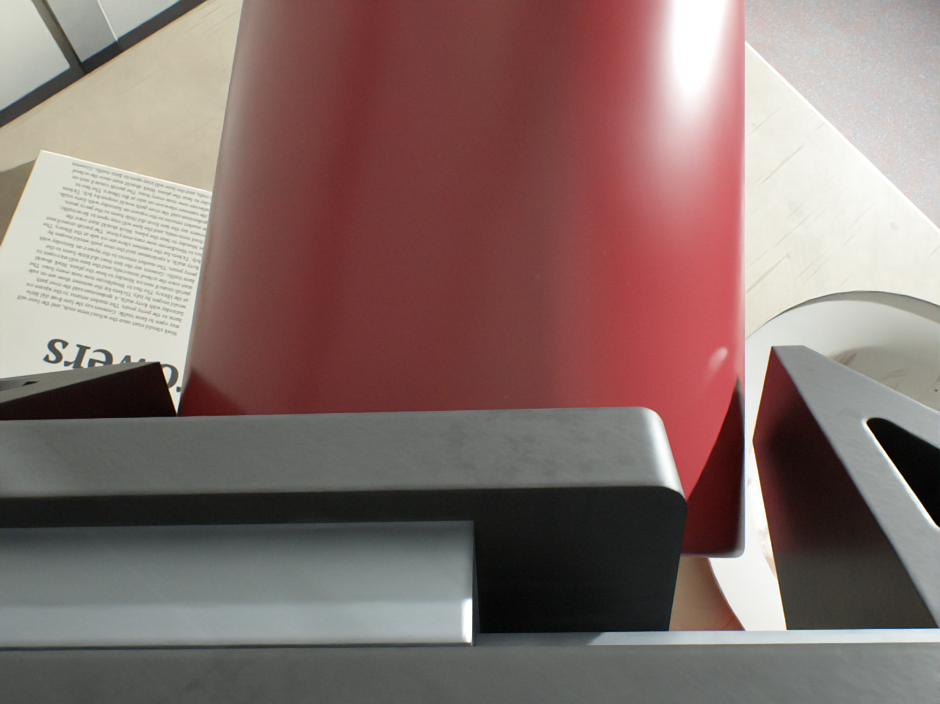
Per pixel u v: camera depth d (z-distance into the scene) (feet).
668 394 0.282
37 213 1.216
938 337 1.327
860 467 0.262
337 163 0.287
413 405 0.258
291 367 0.274
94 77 1.311
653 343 0.282
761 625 1.156
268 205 0.301
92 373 0.303
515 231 0.272
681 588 1.217
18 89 1.311
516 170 0.277
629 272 0.281
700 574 1.226
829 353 1.299
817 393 0.300
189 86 1.329
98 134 1.285
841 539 0.266
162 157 1.290
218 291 0.313
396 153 0.281
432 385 0.259
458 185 0.275
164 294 1.209
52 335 1.171
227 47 1.358
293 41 0.315
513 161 0.277
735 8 0.358
